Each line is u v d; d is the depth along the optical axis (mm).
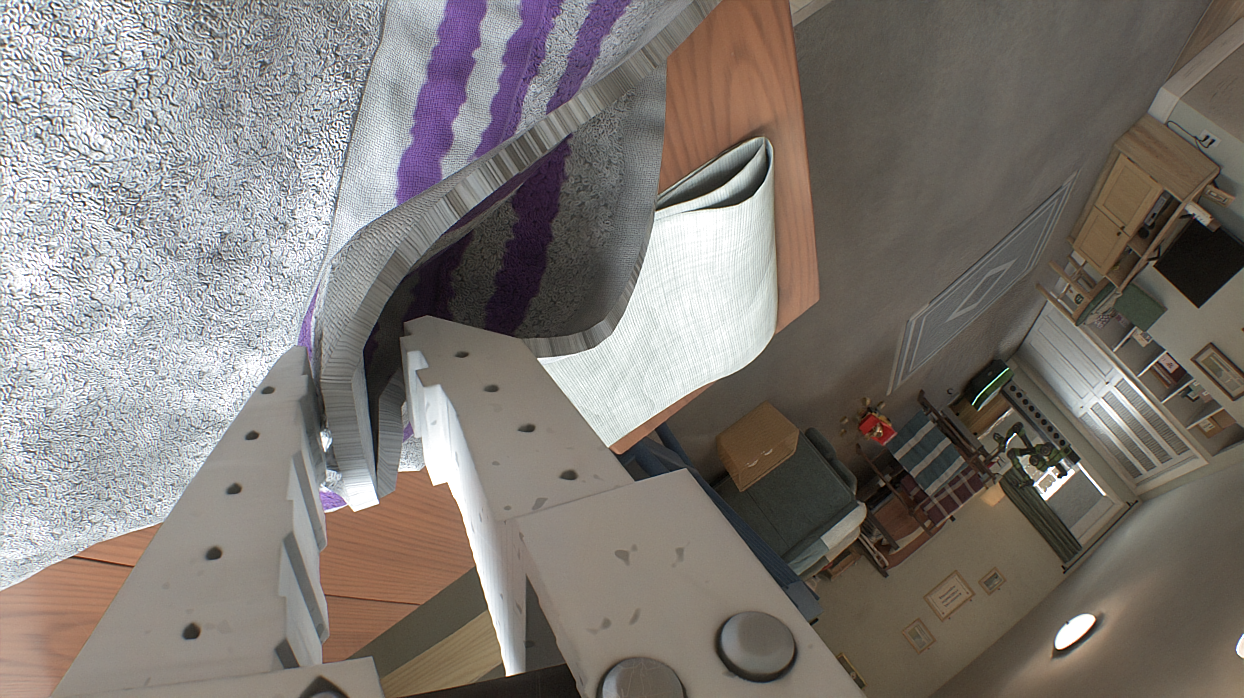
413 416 106
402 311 165
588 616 52
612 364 326
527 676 55
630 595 54
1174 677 2622
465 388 92
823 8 1343
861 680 6734
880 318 3157
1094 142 3245
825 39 1425
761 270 320
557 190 160
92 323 115
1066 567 6371
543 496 75
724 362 370
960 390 6625
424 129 143
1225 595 2910
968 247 3181
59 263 103
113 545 221
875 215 2266
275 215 137
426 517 345
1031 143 2658
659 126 162
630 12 131
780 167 287
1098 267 4347
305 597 74
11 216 95
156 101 102
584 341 145
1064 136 2861
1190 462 5178
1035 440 6992
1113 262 4182
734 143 257
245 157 124
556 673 55
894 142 1957
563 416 87
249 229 134
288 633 59
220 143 117
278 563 65
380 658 1166
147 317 125
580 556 57
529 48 146
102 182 101
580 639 50
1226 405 4366
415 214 92
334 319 89
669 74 211
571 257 161
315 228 145
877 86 1679
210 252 129
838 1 1349
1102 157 3576
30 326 106
